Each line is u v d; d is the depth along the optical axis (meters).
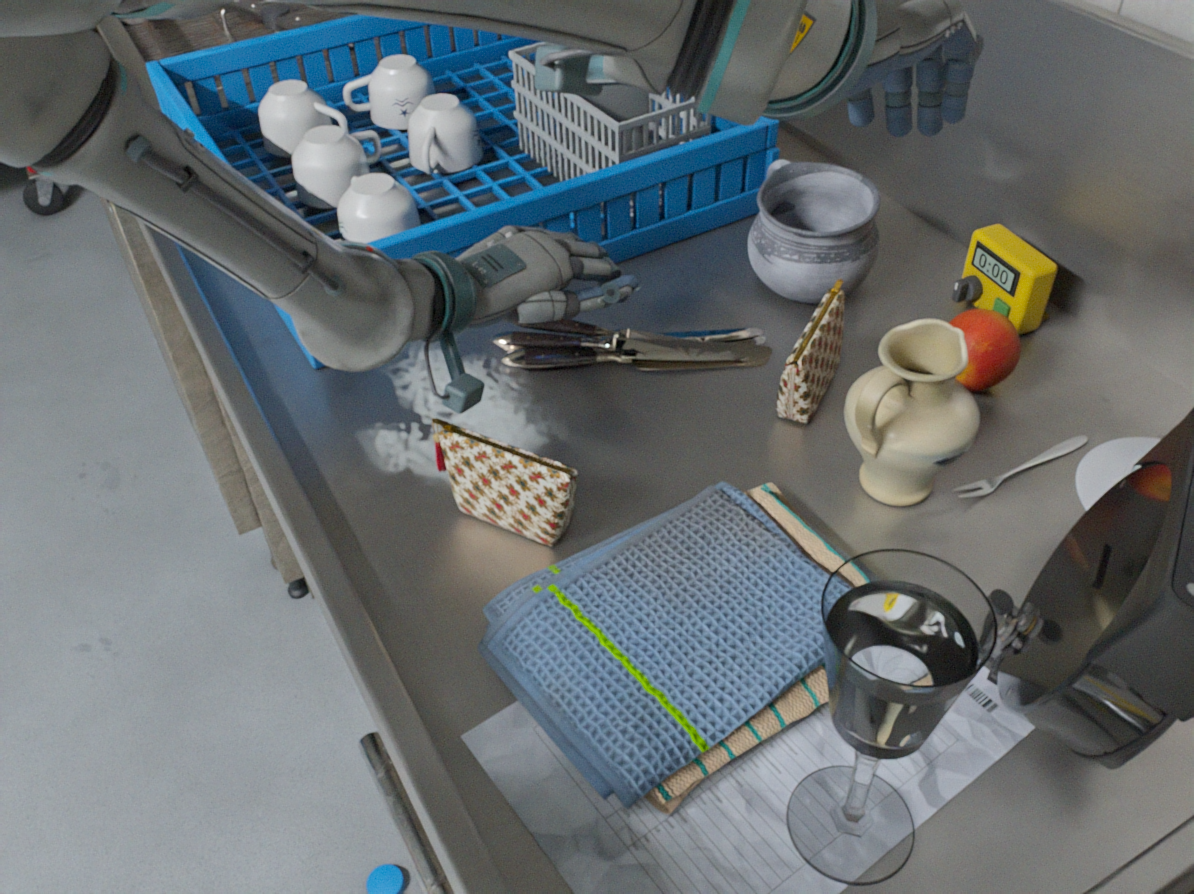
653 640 0.664
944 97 0.526
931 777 0.626
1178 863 0.563
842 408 0.871
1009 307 0.920
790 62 0.364
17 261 2.724
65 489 2.105
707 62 0.343
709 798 0.619
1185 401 0.868
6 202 2.948
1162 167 0.825
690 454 0.835
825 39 0.372
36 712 1.726
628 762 0.602
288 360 0.935
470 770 0.637
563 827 0.608
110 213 1.580
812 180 0.986
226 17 1.797
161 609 1.877
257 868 1.524
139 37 1.742
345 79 1.291
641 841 0.601
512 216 0.936
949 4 0.463
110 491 2.098
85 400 2.307
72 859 1.541
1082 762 0.632
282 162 1.204
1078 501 0.788
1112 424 0.850
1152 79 0.806
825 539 0.765
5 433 2.233
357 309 0.677
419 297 0.733
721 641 0.662
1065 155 0.901
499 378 0.910
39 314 2.549
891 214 1.092
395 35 1.291
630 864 0.591
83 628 1.850
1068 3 0.849
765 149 1.052
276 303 0.653
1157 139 0.820
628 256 1.037
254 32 1.746
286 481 0.792
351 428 0.867
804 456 0.831
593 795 0.622
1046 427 0.849
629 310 0.979
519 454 0.735
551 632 0.672
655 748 0.606
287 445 0.854
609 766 0.604
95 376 2.368
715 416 0.868
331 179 1.085
